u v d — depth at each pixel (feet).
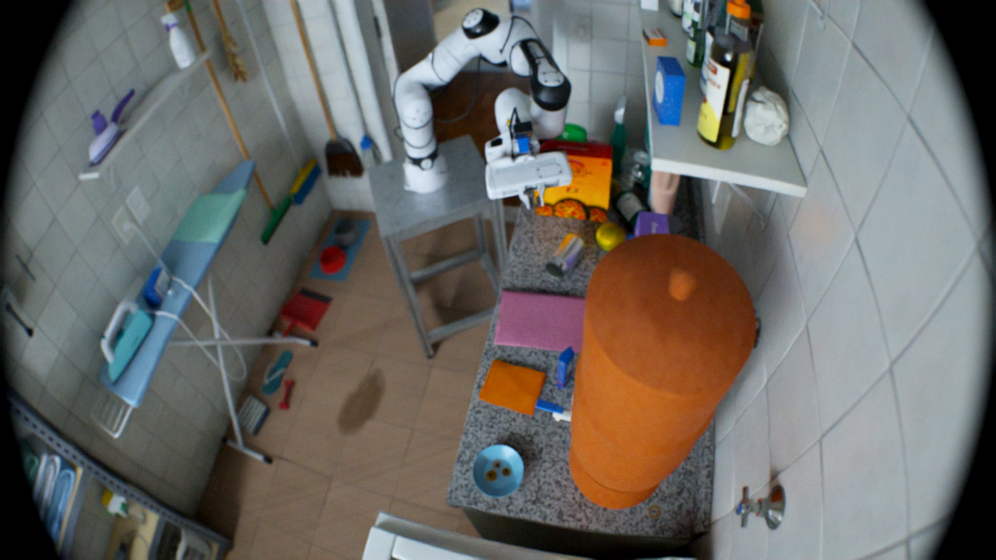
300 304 7.895
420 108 4.409
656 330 1.589
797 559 1.260
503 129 3.531
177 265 4.690
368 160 7.792
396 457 6.135
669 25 2.729
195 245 4.855
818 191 1.584
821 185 1.552
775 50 2.012
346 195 8.947
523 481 3.013
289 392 6.863
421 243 8.472
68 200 3.238
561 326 3.679
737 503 2.084
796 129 1.813
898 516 0.739
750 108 1.766
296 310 7.825
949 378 0.652
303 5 5.841
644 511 2.782
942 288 0.723
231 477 6.002
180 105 4.804
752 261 2.498
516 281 4.026
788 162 1.796
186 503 5.401
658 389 1.530
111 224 3.984
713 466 2.675
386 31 6.616
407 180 5.551
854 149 1.243
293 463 6.138
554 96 3.292
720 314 1.593
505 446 3.102
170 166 4.865
